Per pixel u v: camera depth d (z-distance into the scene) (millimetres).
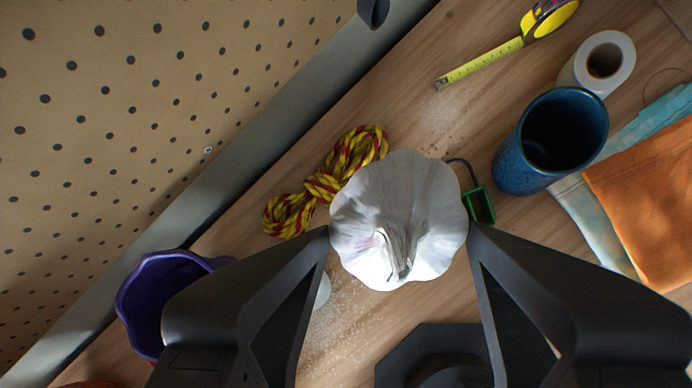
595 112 328
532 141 413
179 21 225
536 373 100
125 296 369
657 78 398
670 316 64
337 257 477
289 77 338
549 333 76
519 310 110
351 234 124
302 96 419
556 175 333
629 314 66
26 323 379
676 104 392
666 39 392
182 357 82
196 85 274
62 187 268
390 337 480
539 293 80
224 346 81
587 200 410
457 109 432
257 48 284
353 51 414
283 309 124
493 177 417
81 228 317
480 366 393
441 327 459
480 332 452
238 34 261
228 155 417
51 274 341
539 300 80
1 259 286
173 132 297
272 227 457
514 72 418
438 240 118
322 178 429
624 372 66
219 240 498
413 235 111
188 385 77
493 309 111
